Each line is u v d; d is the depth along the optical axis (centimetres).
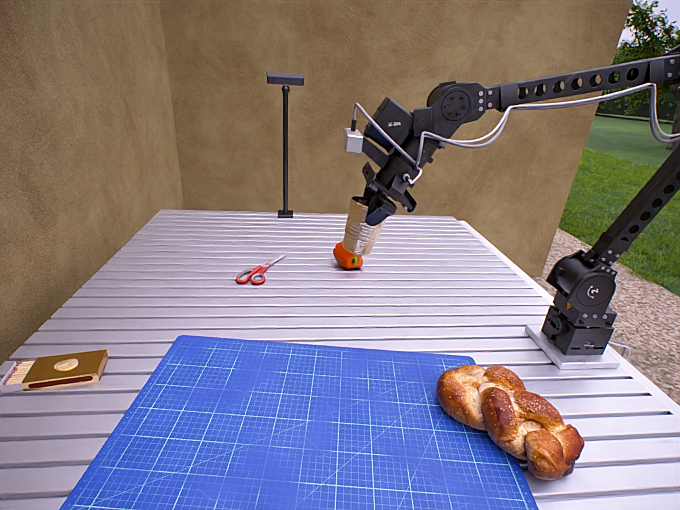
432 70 232.7
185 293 90.4
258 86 226.7
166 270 100.2
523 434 53.4
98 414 58.9
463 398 58.4
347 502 47.6
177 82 221.5
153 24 195.3
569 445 52.1
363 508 47.1
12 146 98.5
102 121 144.5
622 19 231.1
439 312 89.3
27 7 103.4
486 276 107.9
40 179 109.5
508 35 228.5
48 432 54.5
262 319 82.6
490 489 50.3
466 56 231.2
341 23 217.0
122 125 161.3
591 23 230.3
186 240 119.2
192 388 63.2
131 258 105.2
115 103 154.8
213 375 66.2
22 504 45.4
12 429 54.6
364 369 69.8
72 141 125.1
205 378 65.4
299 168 250.5
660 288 301.0
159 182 206.3
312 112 236.2
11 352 98.8
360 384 66.3
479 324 85.8
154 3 196.4
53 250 115.7
